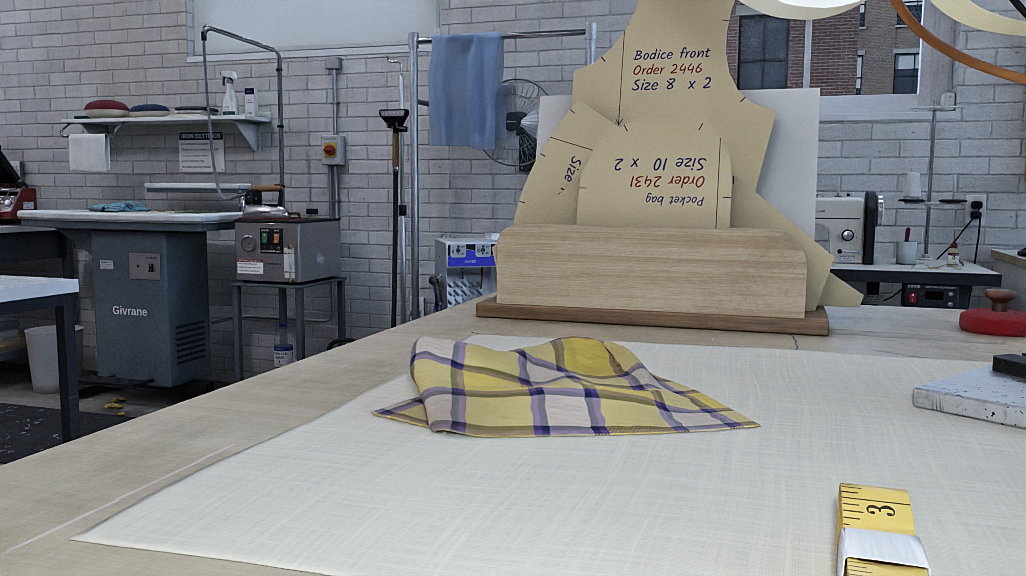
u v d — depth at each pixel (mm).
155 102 4384
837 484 355
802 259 719
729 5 887
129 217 3776
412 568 274
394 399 493
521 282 799
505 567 276
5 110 4693
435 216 3972
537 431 421
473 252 3012
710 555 285
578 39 3679
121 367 3942
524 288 798
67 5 4490
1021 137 3204
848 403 490
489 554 285
